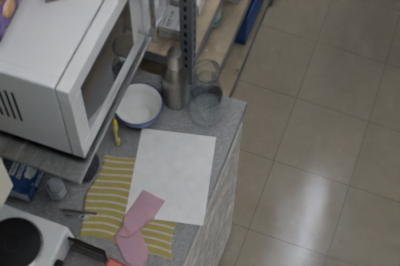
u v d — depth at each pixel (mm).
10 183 1518
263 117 3269
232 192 2608
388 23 3483
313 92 3320
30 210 2102
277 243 3014
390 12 3512
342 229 3033
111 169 2150
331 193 3104
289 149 3198
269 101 3304
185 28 2155
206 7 2401
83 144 1632
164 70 2127
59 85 1451
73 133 1582
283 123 3254
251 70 3377
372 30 3466
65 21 1517
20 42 1497
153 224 2073
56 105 1502
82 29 1506
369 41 3438
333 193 3104
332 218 3055
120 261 2030
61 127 1579
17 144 1707
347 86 3331
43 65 1470
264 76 3362
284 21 3496
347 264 2967
